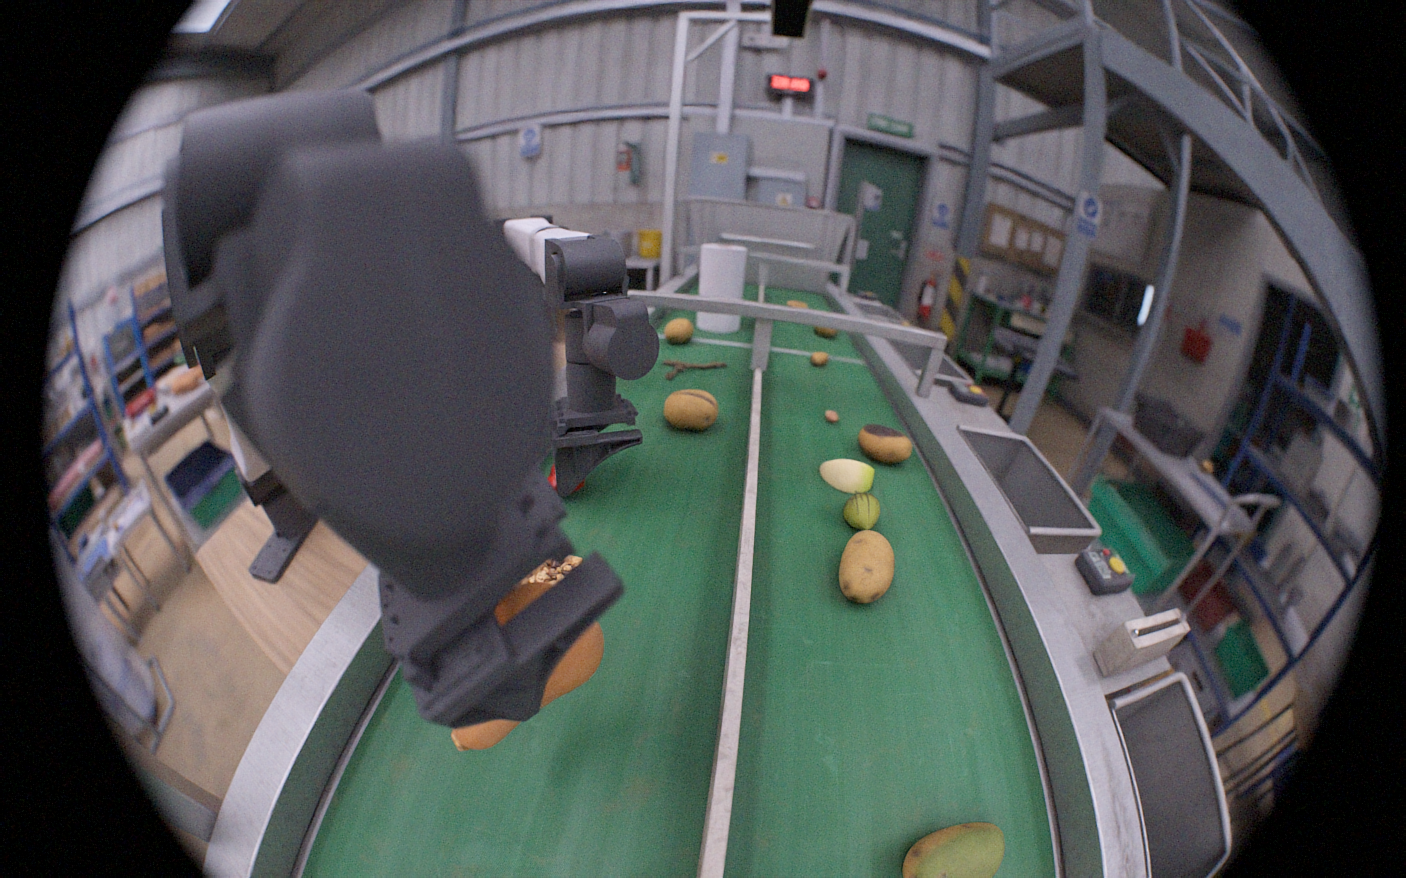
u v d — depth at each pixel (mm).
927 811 181
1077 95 1209
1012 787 179
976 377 3233
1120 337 2371
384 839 112
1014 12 1664
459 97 2810
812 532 449
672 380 778
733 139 2846
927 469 590
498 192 3429
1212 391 1318
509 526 136
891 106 2643
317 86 2342
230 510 871
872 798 199
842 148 2891
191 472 819
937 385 817
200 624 537
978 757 212
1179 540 916
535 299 71
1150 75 416
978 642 314
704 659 306
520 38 2490
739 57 2582
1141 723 190
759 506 483
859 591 342
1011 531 386
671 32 2477
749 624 340
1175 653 692
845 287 1467
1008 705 248
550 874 137
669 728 250
